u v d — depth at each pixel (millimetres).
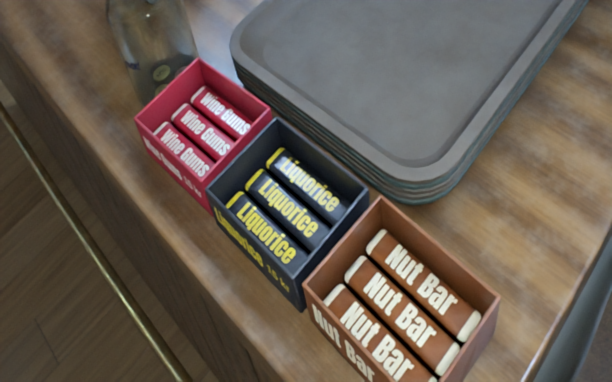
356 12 669
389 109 569
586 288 657
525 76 551
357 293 466
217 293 512
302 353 465
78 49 777
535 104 577
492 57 588
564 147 539
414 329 436
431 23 636
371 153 514
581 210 496
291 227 512
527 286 464
